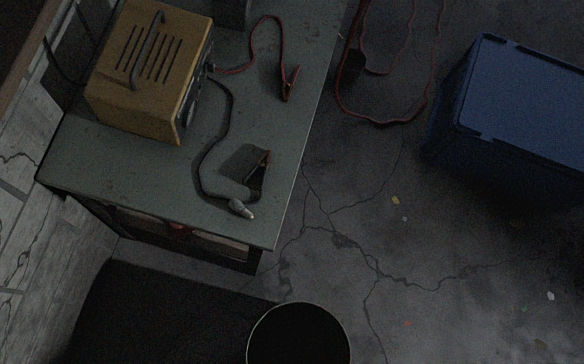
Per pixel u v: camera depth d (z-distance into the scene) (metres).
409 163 1.889
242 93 1.088
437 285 1.766
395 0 2.097
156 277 1.672
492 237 1.839
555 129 1.629
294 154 1.060
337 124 1.904
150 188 1.006
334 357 1.520
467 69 1.661
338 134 1.893
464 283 1.778
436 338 1.712
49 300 1.259
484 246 1.826
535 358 1.728
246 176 1.016
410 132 1.927
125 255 1.682
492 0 2.150
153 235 1.711
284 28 1.146
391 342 1.693
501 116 1.622
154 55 0.926
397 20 2.069
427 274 1.773
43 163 0.998
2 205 0.911
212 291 1.679
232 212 1.009
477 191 1.886
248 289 1.693
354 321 1.700
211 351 1.624
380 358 1.674
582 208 1.912
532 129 1.620
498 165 1.742
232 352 1.630
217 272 1.698
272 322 1.635
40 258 1.140
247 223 1.006
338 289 1.725
